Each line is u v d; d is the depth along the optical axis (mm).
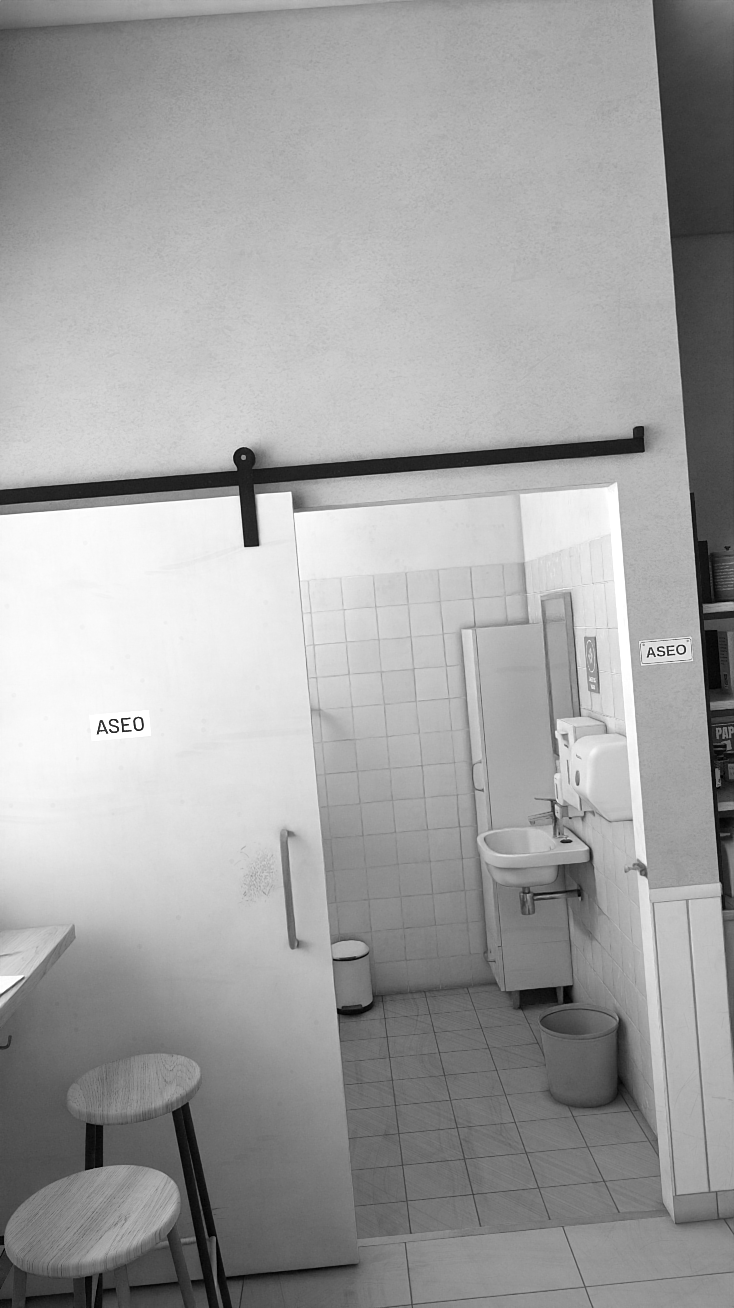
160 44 2725
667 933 2822
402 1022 4427
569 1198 3010
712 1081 2836
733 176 4086
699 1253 2709
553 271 2769
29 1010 2727
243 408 2756
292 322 2754
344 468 2723
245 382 2755
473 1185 3121
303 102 2739
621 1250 2749
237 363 2753
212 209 2740
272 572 2713
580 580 3684
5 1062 2729
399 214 2754
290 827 2733
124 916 2727
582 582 3657
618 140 2764
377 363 2763
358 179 2749
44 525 2694
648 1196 2986
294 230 2748
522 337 2772
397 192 2752
